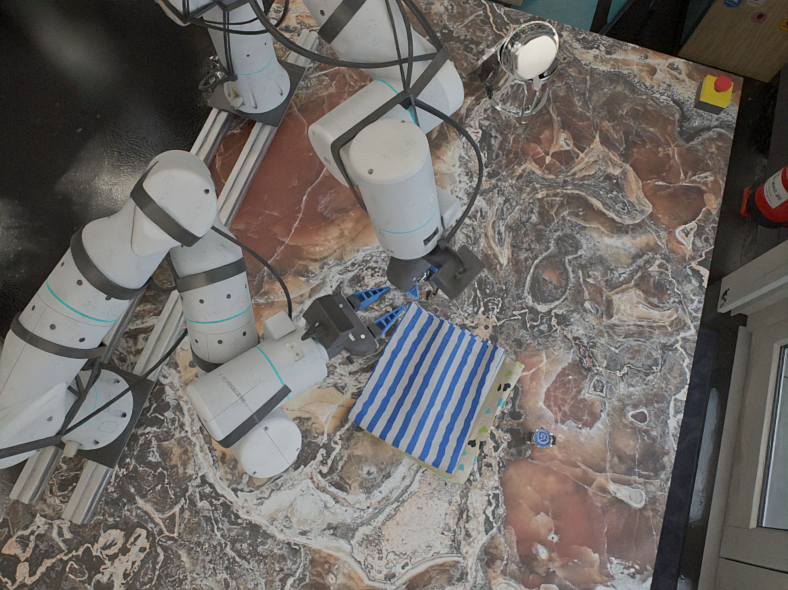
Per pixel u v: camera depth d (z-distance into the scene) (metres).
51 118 2.401
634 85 1.523
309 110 1.470
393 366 1.238
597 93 1.511
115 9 2.587
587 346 1.297
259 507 1.172
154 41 2.537
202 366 0.914
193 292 0.863
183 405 1.231
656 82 1.528
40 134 2.376
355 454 1.209
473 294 1.328
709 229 1.397
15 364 0.761
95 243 0.747
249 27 1.183
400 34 0.753
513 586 1.139
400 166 0.684
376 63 0.759
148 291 1.308
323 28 0.752
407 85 0.753
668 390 1.270
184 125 2.407
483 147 1.450
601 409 1.253
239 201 1.367
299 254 1.346
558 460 1.217
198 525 1.158
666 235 1.388
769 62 2.463
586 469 1.213
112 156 2.353
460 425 1.201
